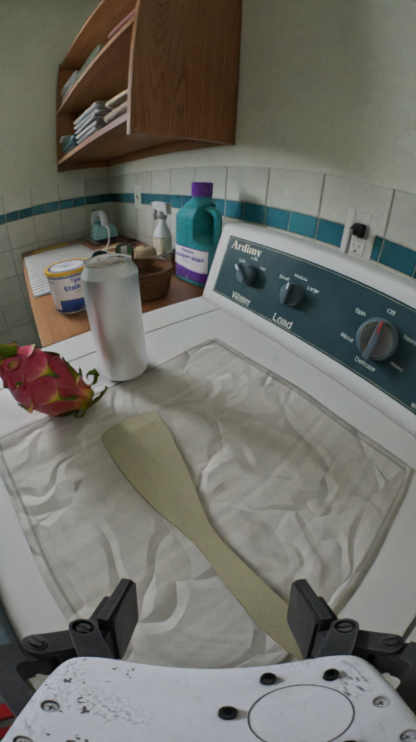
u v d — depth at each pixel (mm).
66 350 400
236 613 139
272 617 125
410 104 214
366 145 329
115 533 188
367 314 328
